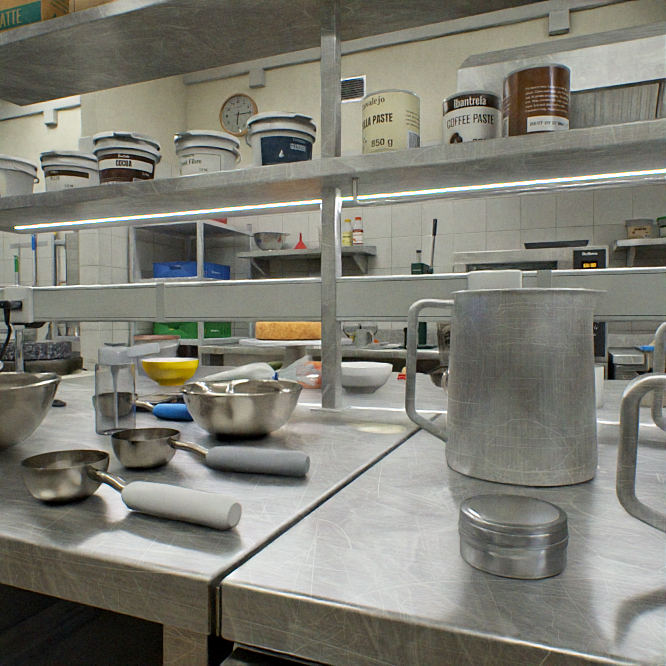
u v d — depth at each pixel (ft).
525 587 1.146
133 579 1.270
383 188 3.370
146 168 3.928
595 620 1.020
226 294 3.650
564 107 2.845
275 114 3.441
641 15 10.387
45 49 4.052
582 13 10.758
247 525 1.494
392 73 12.188
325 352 3.384
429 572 1.215
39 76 4.501
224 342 12.343
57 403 3.527
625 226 10.188
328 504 1.662
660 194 10.298
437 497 1.726
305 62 12.930
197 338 12.010
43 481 1.620
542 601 1.089
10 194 4.391
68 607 2.631
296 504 1.663
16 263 16.350
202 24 3.713
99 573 1.308
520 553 1.174
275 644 1.135
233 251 13.743
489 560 1.203
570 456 1.835
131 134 3.783
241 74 13.556
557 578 1.186
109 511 1.605
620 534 1.427
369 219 12.413
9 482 1.894
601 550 1.328
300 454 1.949
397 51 12.136
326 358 3.382
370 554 1.308
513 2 3.461
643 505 1.238
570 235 10.883
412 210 12.045
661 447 2.391
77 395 4.070
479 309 1.916
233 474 1.986
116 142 3.805
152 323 13.045
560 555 1.203
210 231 13.236
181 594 1.221
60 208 3.956
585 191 10.767
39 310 4.280
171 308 3.816
